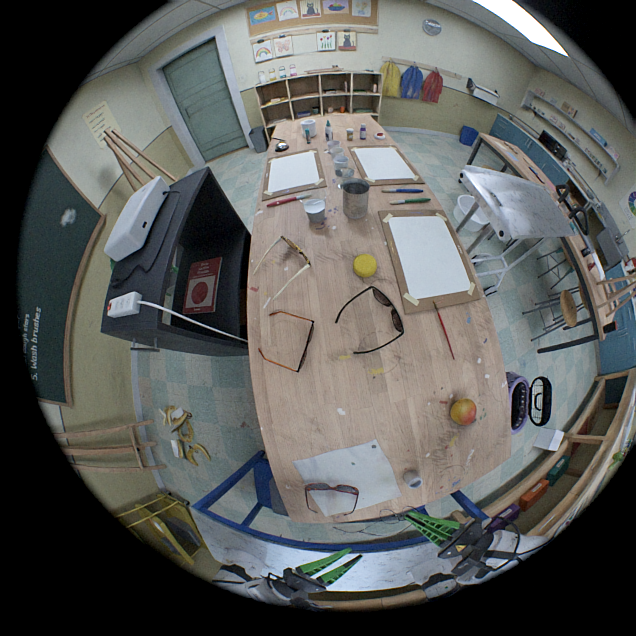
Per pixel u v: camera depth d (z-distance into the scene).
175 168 1.757
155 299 0.292
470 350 0.446
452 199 1.723
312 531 0.504
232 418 0.927
